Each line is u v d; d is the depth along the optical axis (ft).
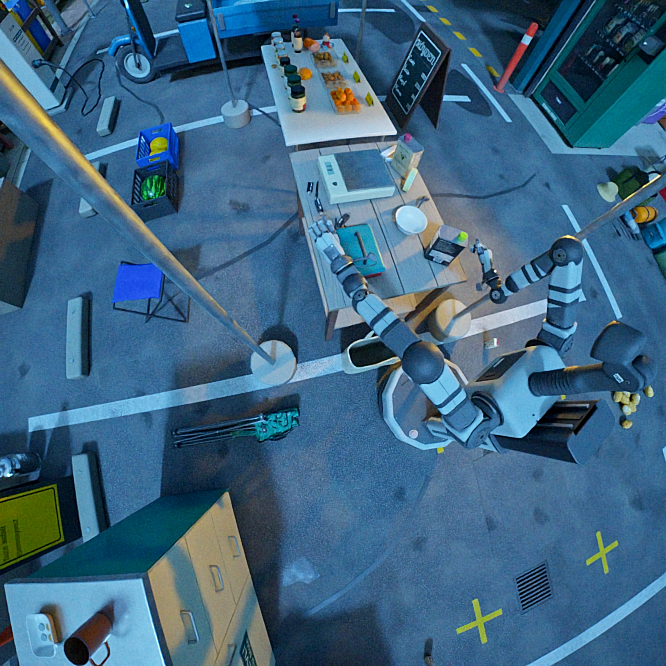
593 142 7.809
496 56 9.792
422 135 7.648
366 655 3.986
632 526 4.734
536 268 2.379
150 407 5.191
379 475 5.068
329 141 7.342
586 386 1.589
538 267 2.360
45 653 1.453
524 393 2.120
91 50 9.067
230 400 5.341
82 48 9.160
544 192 7.358
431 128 7.783
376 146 4.291
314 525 4.745
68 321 5.257
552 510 4.866
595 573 4.442
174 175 6.663
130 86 8.119
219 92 7.956
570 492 4.988
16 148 7.209
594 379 1.516
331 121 4.432
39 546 3.493
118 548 2.517
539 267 2.349
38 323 5.518
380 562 4.563
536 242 6.770
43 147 0.531
